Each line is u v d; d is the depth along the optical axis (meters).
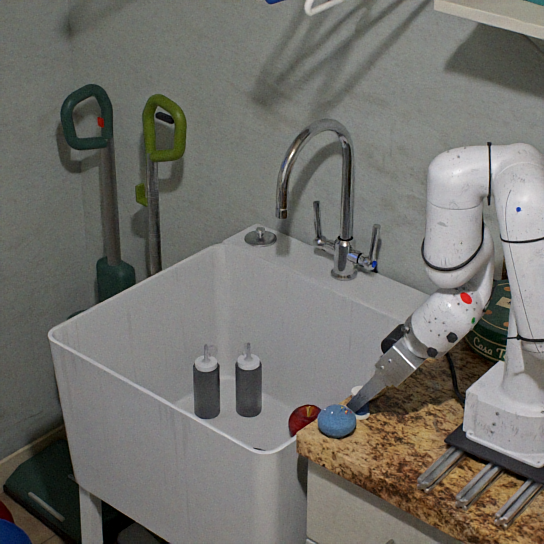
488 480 1.995
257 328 2.809
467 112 2.426
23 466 3.412
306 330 2.712
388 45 2.491
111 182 3.053
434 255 1.905
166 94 2.962
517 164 1.810
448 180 1.843
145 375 2.734
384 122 2.567
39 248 3.264
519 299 1.820
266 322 2.784
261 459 2.186
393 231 2.656
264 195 2.870
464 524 1.949
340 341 2.657
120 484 2.524
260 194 2.877
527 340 1.850
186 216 3.072
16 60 3.015
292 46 2.654
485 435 2.051
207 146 2.934
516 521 1.945
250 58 2.745
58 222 3.283
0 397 3.335
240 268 2.785
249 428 2.756
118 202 3.226
